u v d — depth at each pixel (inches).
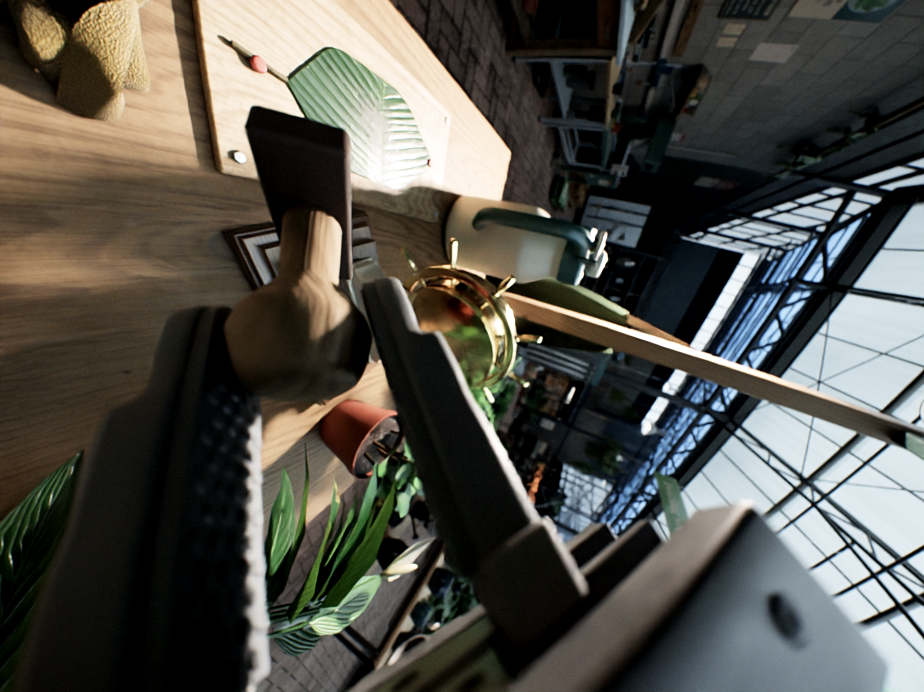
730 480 189.19
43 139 3.85
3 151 3.54
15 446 4.63
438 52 48.41
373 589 9.20
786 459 155.77
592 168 150.18
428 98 11.22
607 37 53.78
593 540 2.23
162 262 5.97
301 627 6.73
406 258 9.48
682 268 414.55
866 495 115.86
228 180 6.55
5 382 4.32
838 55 63.76
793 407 19.16
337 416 13.04
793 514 144.65
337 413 13.18
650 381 500.70
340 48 7.37
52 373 4.87
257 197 7.32
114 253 5.18
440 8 44.50
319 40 6.81
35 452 4.92
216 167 6.19
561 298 28.30
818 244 141.20
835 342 142.55
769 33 64.90
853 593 110.65
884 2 47.95
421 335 2.20
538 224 12.15
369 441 12.87
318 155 2.17
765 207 197.18
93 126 4.29
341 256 3.31
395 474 12.95
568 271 15.29
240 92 5.85
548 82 100.40
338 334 2.01
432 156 12.95
